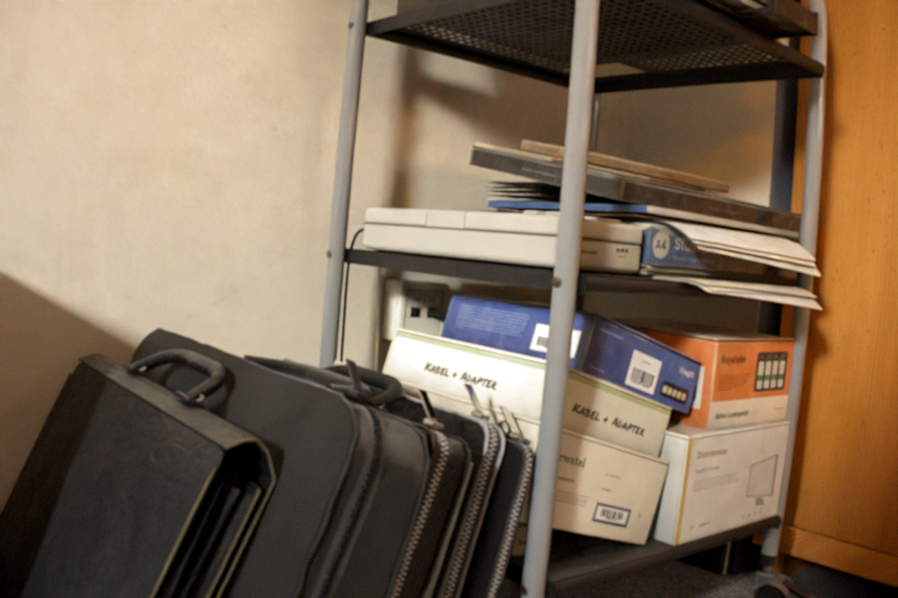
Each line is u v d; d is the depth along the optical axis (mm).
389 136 1051
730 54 925
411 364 862
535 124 1199
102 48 827
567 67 1093
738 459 859
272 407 623
